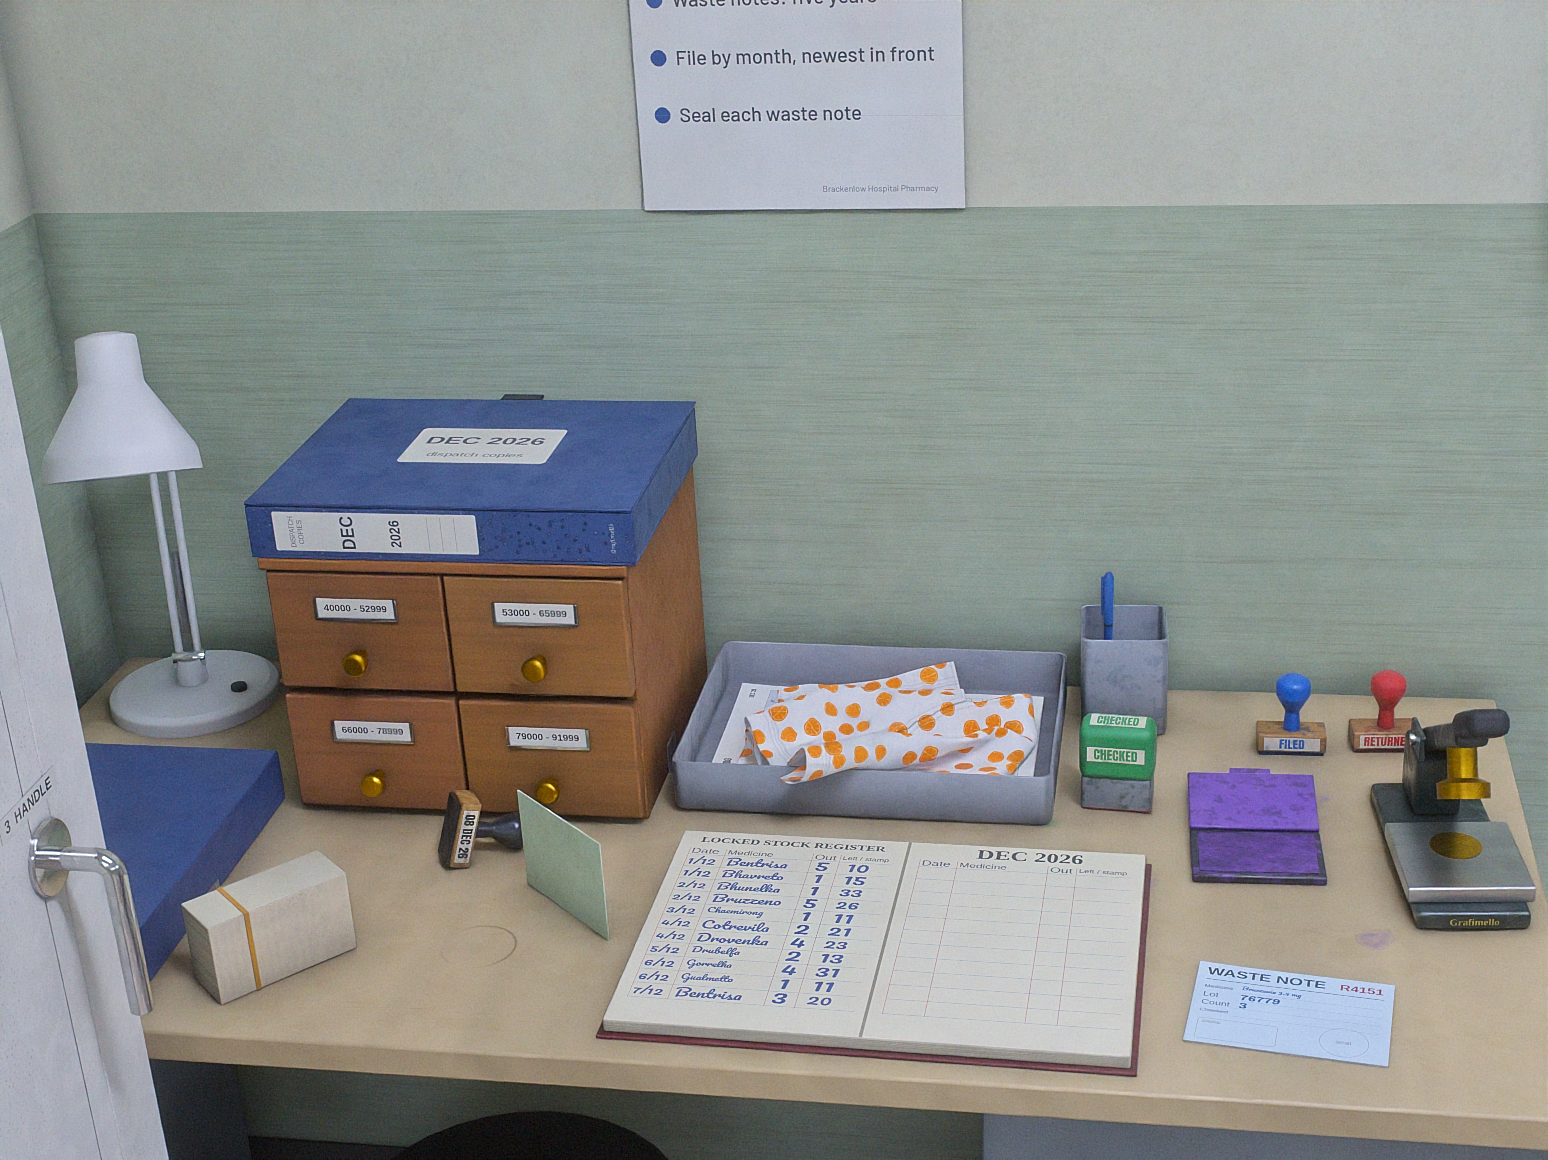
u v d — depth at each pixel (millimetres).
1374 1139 1637
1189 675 2201
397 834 2016
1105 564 2168
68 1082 1490
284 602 1971
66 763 1477
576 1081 1704
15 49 2142
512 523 1899
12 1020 1415
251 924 1777
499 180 2113
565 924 1866
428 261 2159
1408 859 1829
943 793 1970
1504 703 2156
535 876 1912
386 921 1884
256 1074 2618
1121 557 2162
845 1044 1681
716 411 2172
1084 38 1965
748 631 2265
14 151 2171
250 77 2113
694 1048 1698
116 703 2251
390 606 1953
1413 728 1907
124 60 2128
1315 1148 1649
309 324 2208
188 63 2118
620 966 1805
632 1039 1710
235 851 1977
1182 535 2142
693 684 2192
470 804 1934
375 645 1973
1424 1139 1594
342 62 2091
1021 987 1723
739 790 2005
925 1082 1649
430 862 1969
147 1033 1758
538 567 1911
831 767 1947
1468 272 1992
